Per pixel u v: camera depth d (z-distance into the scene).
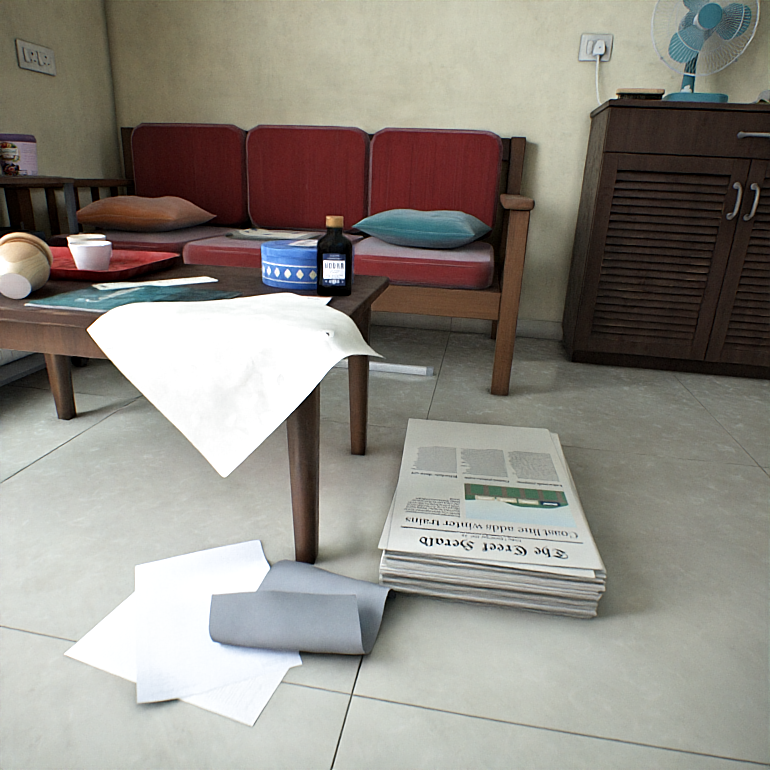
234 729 0.668
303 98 2.289
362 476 1.256
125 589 0.886
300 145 2.192
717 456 1.417
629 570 0.979
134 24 2.303
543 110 2.152
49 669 0.735
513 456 1.191
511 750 0.656
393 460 1.333
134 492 1.155
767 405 1.776
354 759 0.639
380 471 1.281
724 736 0.679
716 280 1.903
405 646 0.801
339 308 0.935
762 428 1.598
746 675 0.769
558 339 2.433
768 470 1.354
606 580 0.952
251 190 2.291
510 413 1.634
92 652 0.765
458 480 1.086
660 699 0.729
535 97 2.141
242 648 0.784
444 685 0.740
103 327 0.827
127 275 1.092
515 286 1.647
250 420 0.813
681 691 0.741
